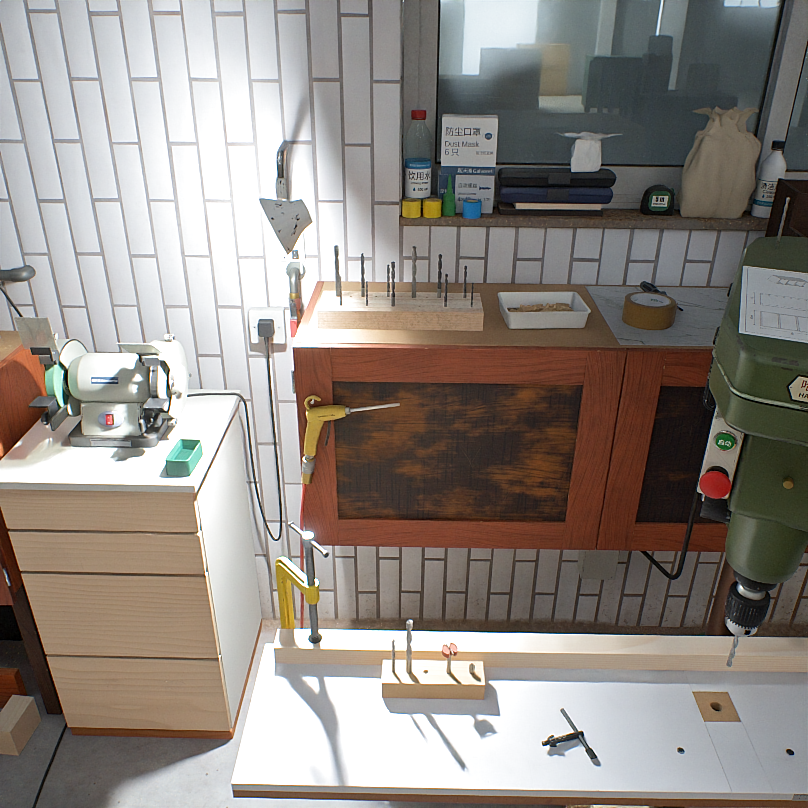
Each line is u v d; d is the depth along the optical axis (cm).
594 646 127.8
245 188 169.8
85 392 162.0
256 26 154.2
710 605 225.9
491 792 108.4
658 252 175.2
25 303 183.8
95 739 192.6
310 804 177.3
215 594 174.3
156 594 169.1
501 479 158.6
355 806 177.0
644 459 154.9
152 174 168.7
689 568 219.1
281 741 114.9
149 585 167.9
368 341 146.5
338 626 228.8
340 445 155.3
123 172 168.6
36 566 165.9
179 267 178.8
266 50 156.3
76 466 158.5
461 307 152.5
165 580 167.1
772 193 170.4
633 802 109.0
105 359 162.7
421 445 155.0
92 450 164.4
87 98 161.3
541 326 152.5
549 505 161.6
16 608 181.6
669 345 145.7
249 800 178.1
